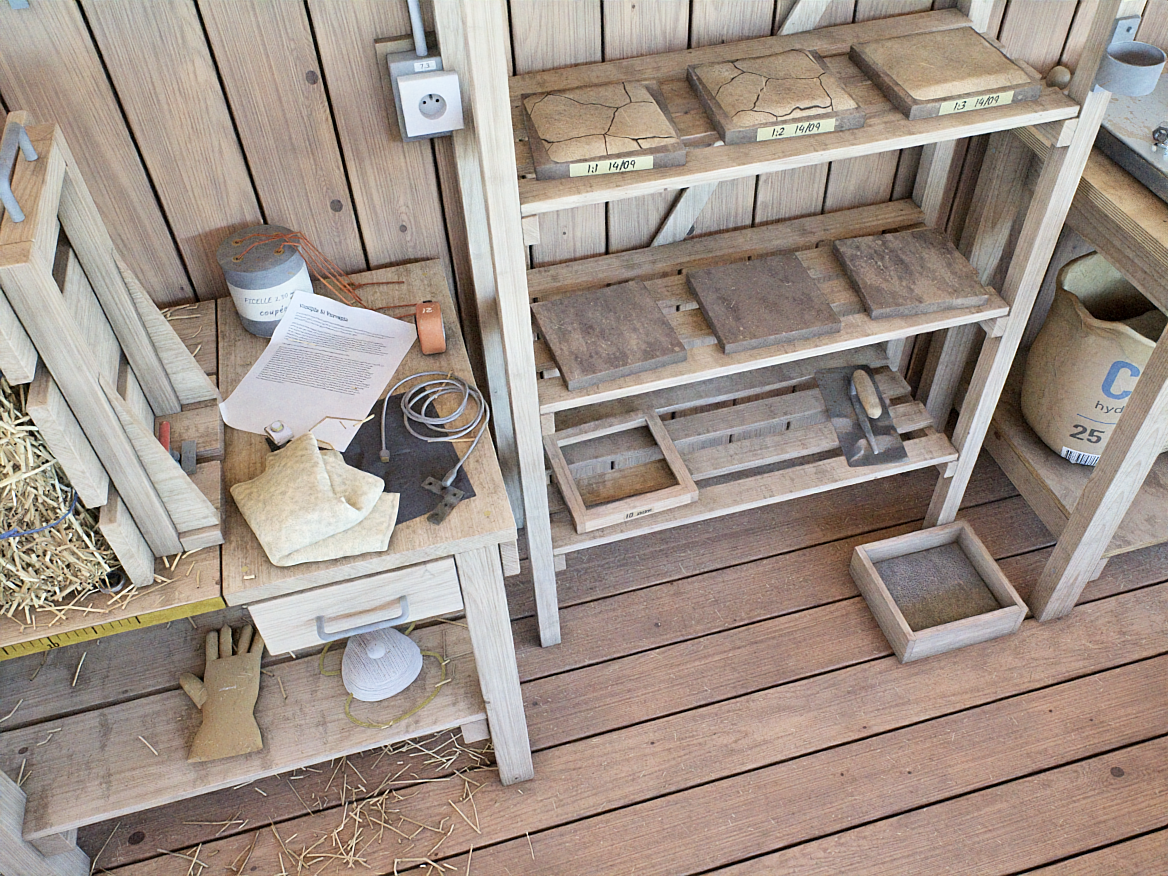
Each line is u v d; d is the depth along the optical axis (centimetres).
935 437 195.1
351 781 180.6
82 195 116.4
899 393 204.9
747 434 228.6
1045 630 198.8
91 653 171.1
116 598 122.1
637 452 195.4
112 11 132.2
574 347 158.6
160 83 140.1
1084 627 199.1
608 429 195.6
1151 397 156.1
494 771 181.2
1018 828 171.7
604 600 206.4
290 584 124.5
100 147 144.0
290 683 165.9
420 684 165.1
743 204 182.5
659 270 177.4
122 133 143.5
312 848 172.4
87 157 144.5
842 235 183.4
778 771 179.8
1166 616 200.4
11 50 132.2
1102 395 185.2
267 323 154.0
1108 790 176.0
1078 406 189.8
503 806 176.7
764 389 207.2
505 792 178.4
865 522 219.0
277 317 153.5
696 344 204.1
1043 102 141.2
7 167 97.9
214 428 138.3
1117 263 167.1
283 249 150.2
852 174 184.5
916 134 136.2
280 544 122.8
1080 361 185.4
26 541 115.3
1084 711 186.5
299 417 143.6
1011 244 208.8
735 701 189.7
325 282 153.1
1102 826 171.7
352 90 148.1
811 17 157.9
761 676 193.2
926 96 138.3
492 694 156.0
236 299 152.5
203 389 140.8
